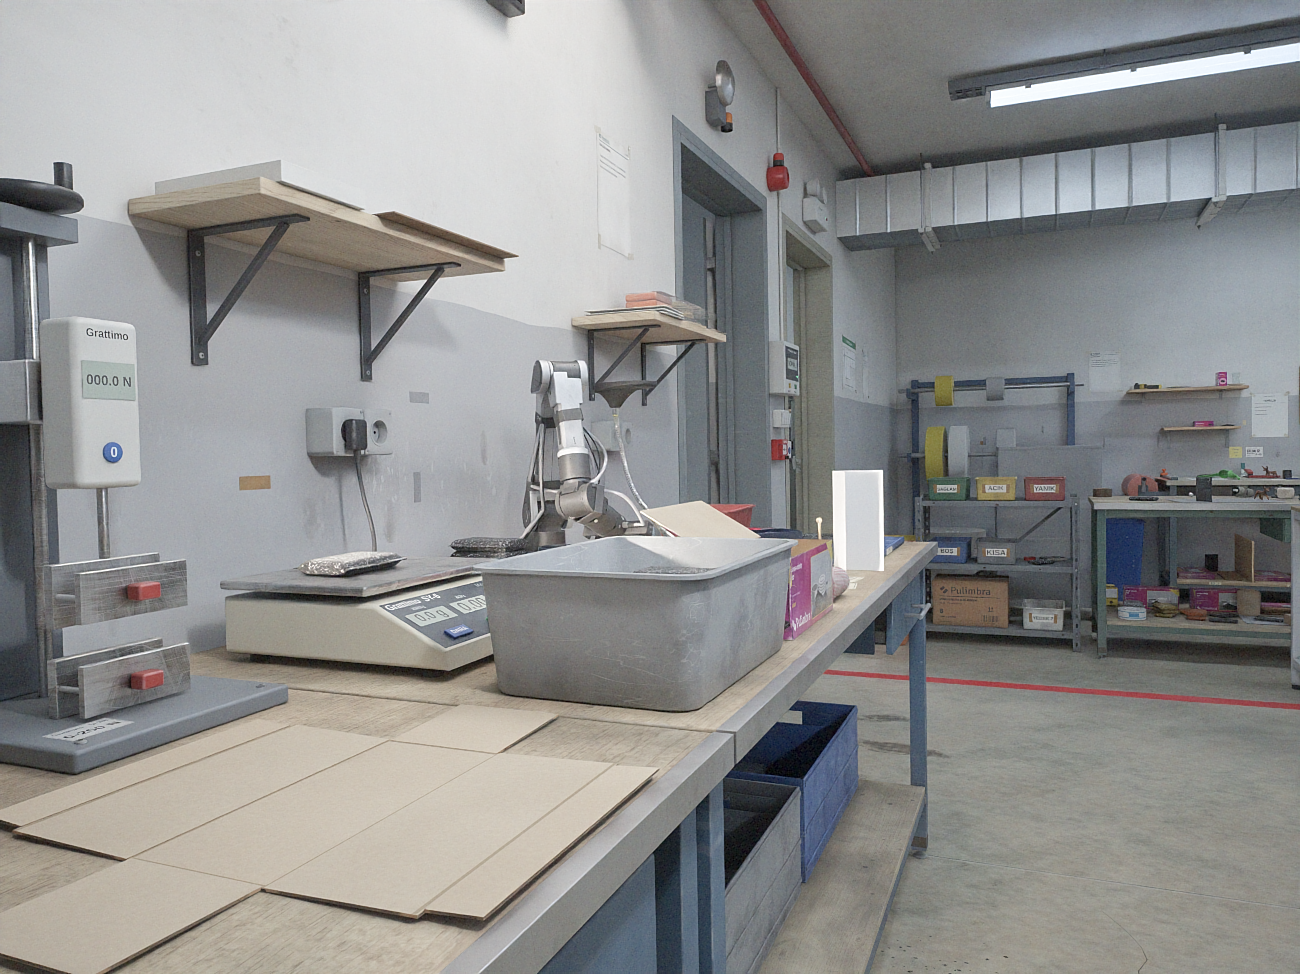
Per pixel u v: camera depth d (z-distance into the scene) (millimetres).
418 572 1232
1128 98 4279
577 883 566
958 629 5174
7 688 949
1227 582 5957
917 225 5081
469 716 910
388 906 530
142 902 543
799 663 1126
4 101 1038
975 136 4765
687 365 3977
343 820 664
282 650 1163
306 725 908
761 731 936
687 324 2399
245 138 1352
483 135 1930
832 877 1977
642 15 2706
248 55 1358
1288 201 4659
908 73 3941
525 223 2084
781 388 3904
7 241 952
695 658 919
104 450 906
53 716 876
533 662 982
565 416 1733
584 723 897
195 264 1262
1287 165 4423
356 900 539
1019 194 4879
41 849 629
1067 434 6859
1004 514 5921
